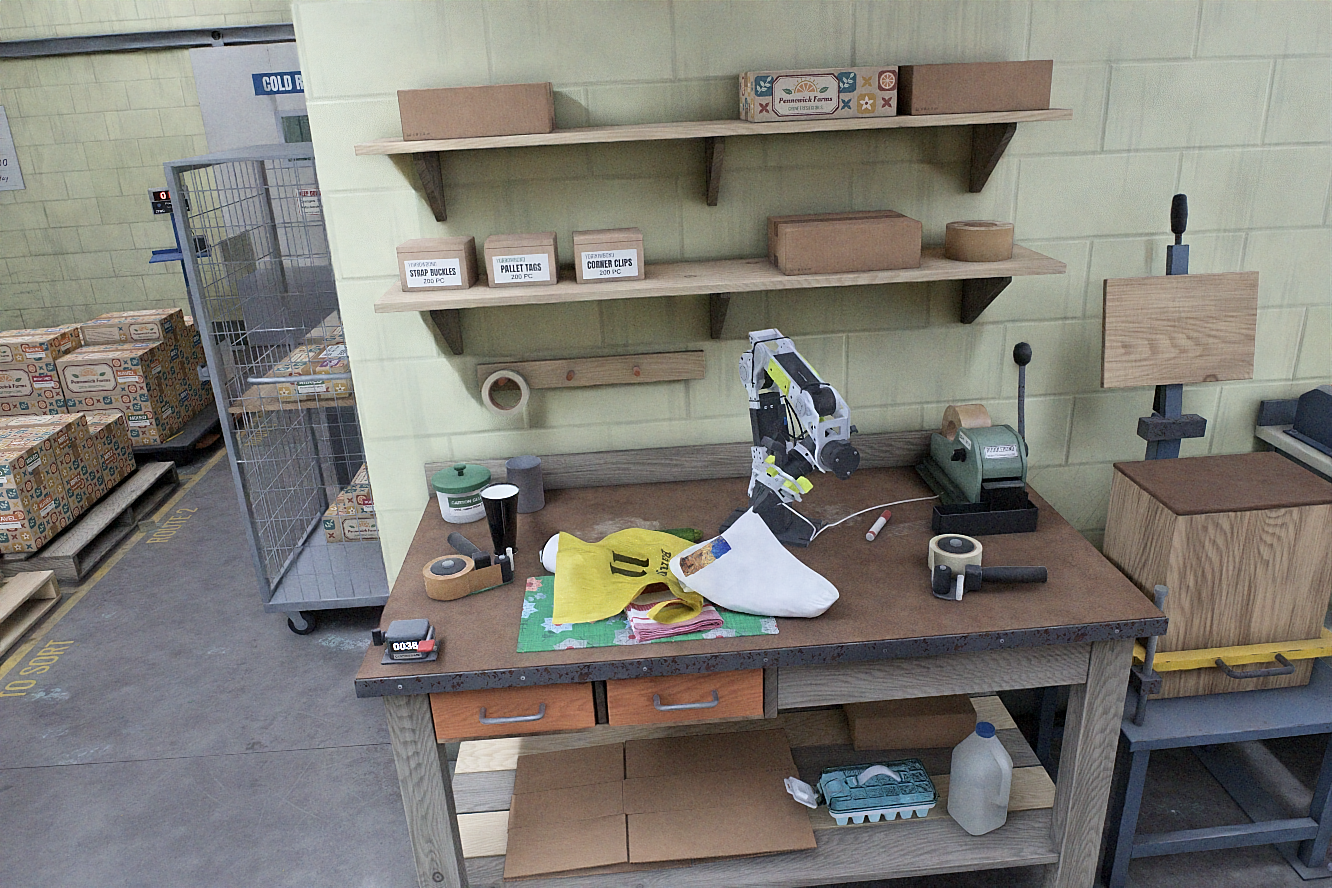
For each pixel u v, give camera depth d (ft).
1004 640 5.617
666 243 7.297
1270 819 7.685
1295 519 6.412
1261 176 7.400
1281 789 8.030
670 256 7.335
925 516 7.078
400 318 7.377
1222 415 8.139
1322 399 7.588
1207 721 6.634
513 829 6.953
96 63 21.847
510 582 6.409
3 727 9.666
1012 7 6.835
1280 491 6.518
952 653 5.820
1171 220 7.155
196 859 7.869
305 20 6.570
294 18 6.560
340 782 8.706
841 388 7.822
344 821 8.230
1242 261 7.645
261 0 21.611
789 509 6.921
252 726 9.540
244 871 7.727
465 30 6.662
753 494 6.124
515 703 5.680
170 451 16.247
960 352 7.775
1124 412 8.067
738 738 7.721
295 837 8.070
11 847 8.059
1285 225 7.558
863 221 6.733
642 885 6.452
